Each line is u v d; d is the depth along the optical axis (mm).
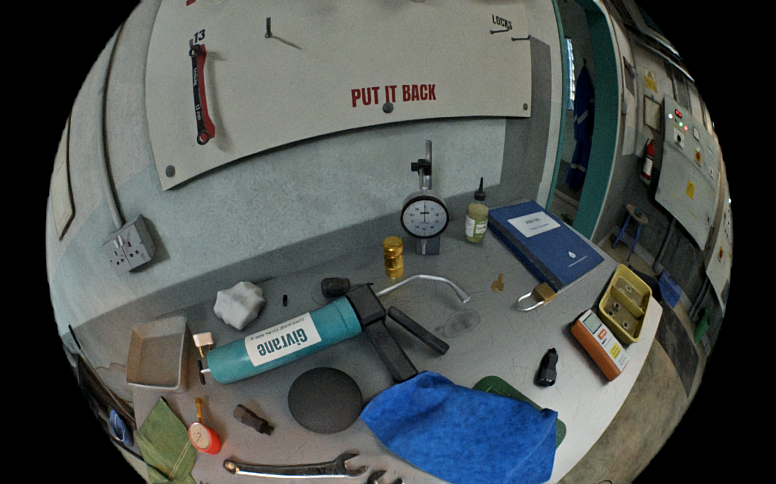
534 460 168
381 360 344
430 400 266
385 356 318
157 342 322
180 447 148
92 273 221
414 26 332
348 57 330
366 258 534
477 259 507
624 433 419
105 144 162
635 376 198
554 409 230
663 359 629
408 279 423
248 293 406
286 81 313
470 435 215
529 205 642
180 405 227
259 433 232
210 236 398
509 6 342
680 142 580
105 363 275
